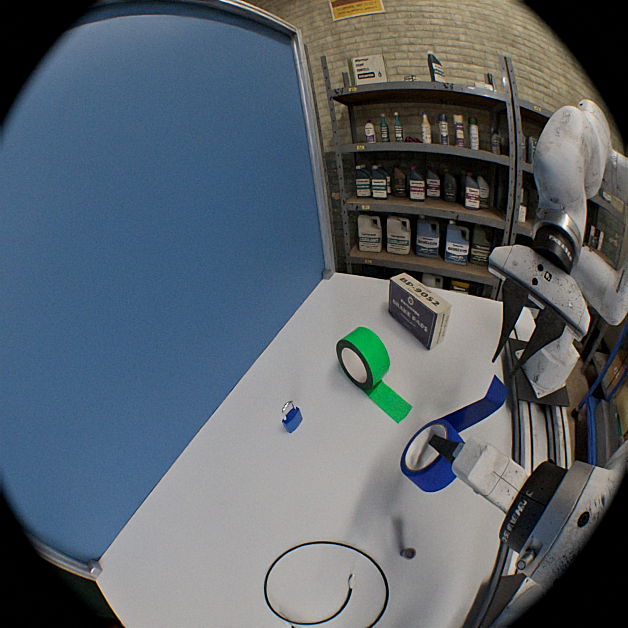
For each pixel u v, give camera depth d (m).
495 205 1.224
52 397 0.144
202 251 0.388
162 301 0.329
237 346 0.513
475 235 1.230
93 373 0.218
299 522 0.267
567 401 0.210
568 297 0.113
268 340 0.617
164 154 0.267
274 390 0.496
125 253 0.254
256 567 0.203
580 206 0.086
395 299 0.587
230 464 0.361
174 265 0.340
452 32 0.576
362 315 0.652
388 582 0.159
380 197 1.429
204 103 0.294
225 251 0.438
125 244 0.251
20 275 0.095
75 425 0.176
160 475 0.324
